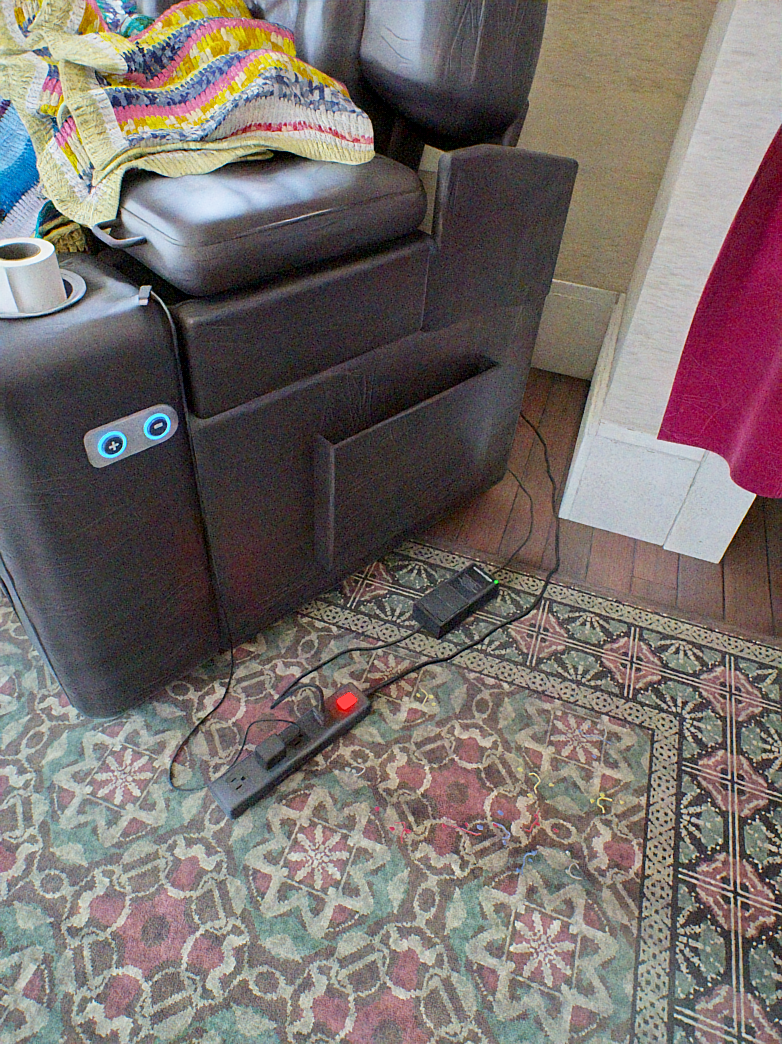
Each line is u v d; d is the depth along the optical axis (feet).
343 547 3.402
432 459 3.527
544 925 2.787
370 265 2.732
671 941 2.772
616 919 2.818
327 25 2.925
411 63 2.733
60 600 2.565
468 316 3.349
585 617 3.970
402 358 3.162
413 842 2.995
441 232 2.909
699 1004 2.622
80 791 3.070
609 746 3.384
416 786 3.180
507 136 3.129
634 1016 2.581
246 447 2.786
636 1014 2.586
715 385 3.730
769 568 4.376
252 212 2.324
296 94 2.698
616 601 4.072
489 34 2.716
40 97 2.575
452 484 3.824
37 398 2.067
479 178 2.880
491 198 3.000
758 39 2.812
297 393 2.822
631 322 3.702
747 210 3.065
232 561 3.109
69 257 2.453
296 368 2.749
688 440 3.939
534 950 2.719
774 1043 2.549
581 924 2.797
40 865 2.839
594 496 4.404
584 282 5.456
